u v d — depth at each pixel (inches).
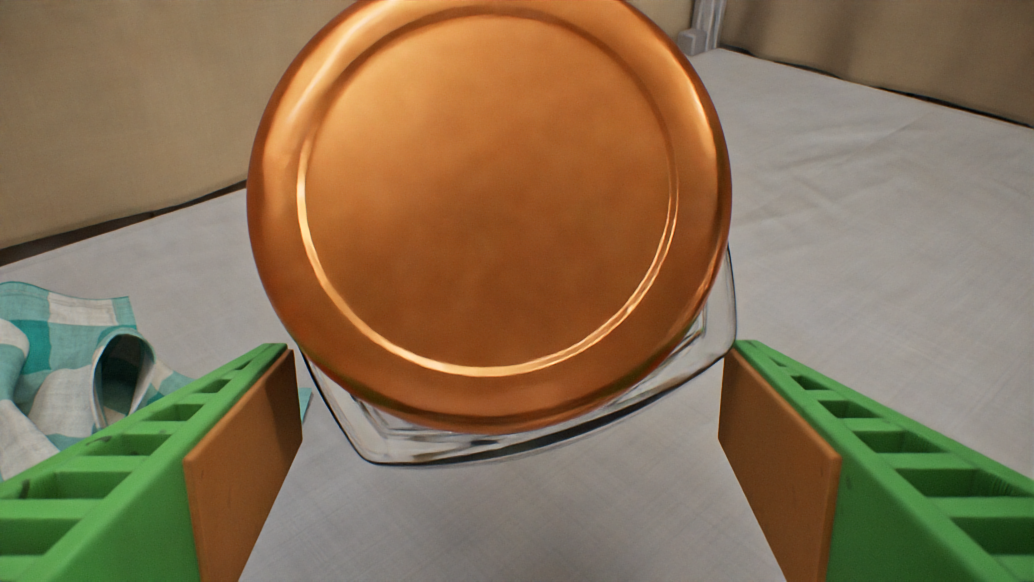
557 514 9.80
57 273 14.61
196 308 13.64
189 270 14.70
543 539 9.48
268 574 9.06
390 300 3.62
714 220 3.59
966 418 11.27
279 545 9.40
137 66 15.18
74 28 14.27
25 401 11.41
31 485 2.91
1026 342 12.80
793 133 20.40
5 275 14.56
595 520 9.72
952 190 17.55
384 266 3.65
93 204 16.03
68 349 12.09
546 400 3.51
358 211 3.69
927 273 14.59
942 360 12.40
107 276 14.52
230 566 3.60
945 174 18.27
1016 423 11.18
